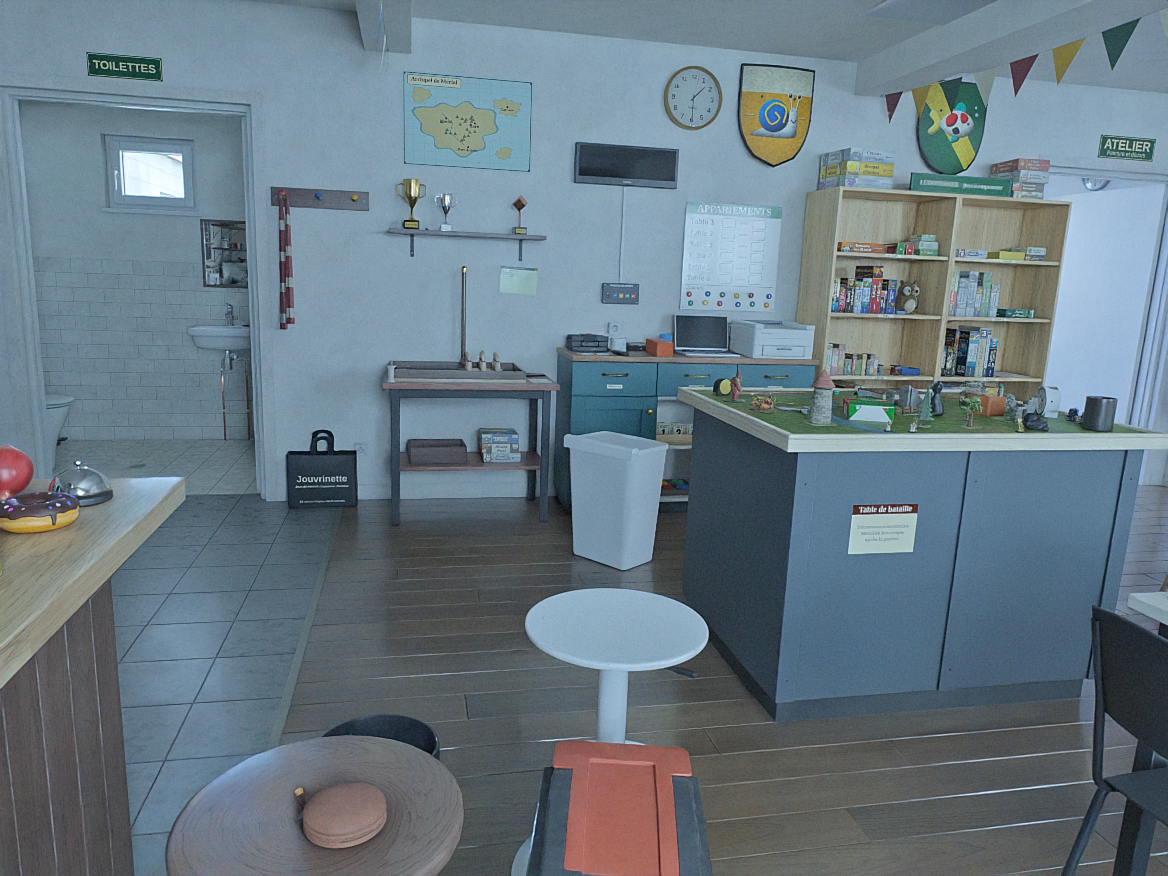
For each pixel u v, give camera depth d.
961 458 2.376
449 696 2.551
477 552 3.876
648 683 2.682
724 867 1.852
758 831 1.978
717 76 4.616
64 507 1.082
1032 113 5.050
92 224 5.677
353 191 4.331
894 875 1.848
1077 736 2.459
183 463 5.364
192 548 3.780
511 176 4.498
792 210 4.863
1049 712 2.595
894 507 2.363
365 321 4.496
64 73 3.978
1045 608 2.547
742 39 4.400
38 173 5.550
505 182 4.498
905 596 2.432
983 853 1.932
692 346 4.734
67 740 1.196
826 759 2.289
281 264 4.246
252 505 4.489
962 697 2.598
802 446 2.217
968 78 4.920
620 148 4.541
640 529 3.718
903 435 2.274
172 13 4.019
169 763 2.156
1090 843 1.981
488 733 2.354
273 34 4.126
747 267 4.863
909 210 4.985
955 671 2.515
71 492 1.176
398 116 4.320
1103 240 6.030
